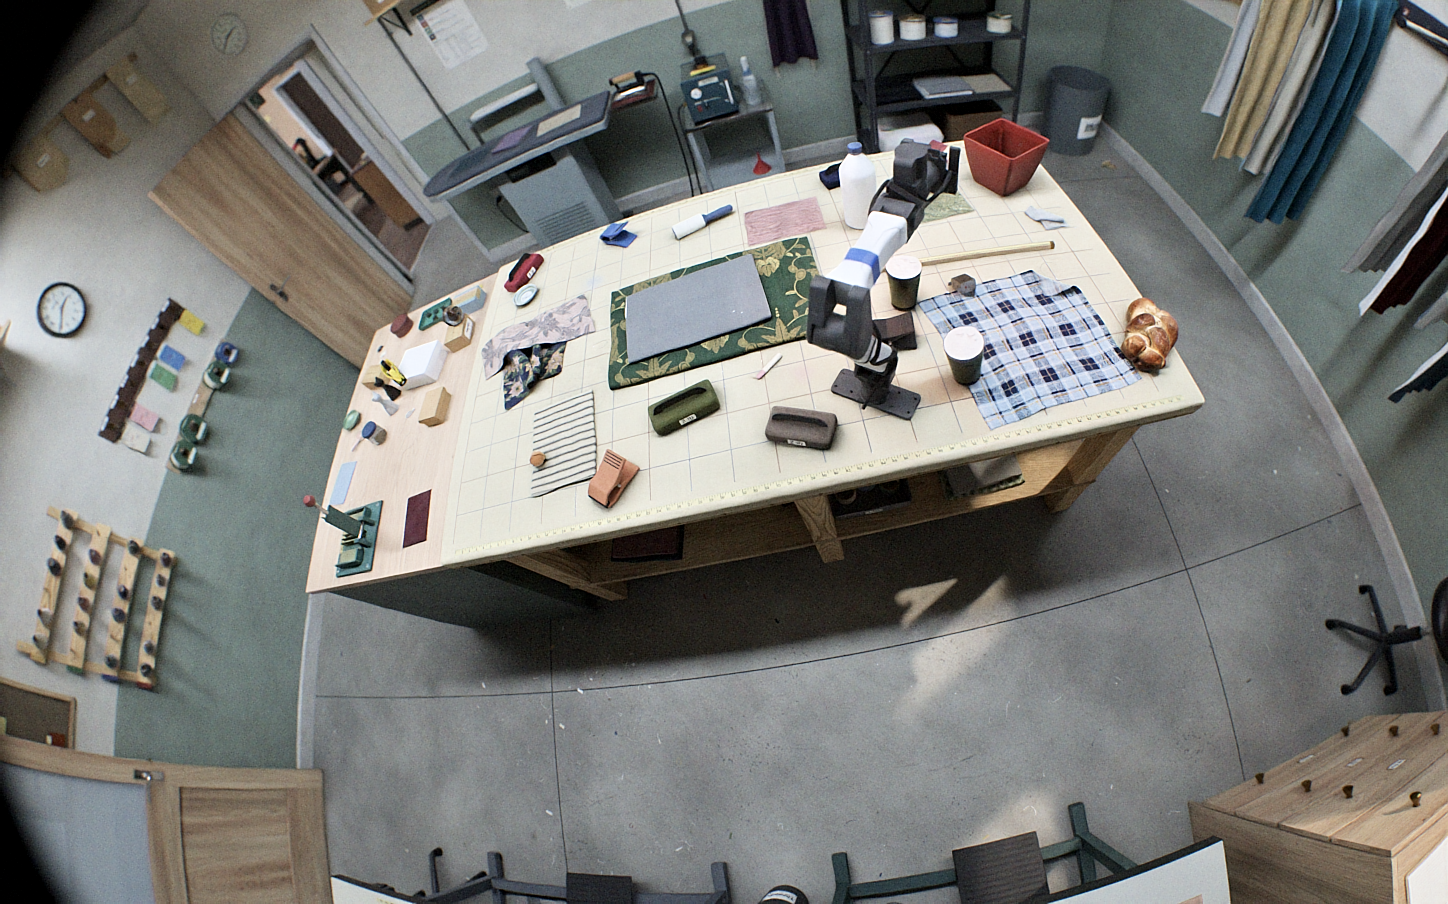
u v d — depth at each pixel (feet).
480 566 4.397
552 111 7.562
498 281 5.358
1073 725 4.802
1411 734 2.483
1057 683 5.034
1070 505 5.835
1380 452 4.362
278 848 4.597
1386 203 3.254
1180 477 5.644
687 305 4.305
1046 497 5.854
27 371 2.199
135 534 4.025
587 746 5.706
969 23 6.624
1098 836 4.212
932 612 5.669
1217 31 4.587
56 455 2.754
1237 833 3.152
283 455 7.218
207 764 4.230
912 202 2.501
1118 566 5.402
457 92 6.859
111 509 3.653
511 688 6.202
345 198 17.823
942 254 4.147
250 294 6.513
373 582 4.076
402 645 6.810
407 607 5.266
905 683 5.396
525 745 5.829
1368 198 3.499
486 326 5.020
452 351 5.049
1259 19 3.046
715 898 4.369
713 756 5.426
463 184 7.217
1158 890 2.206
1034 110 8.935
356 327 9.030
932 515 5.167
